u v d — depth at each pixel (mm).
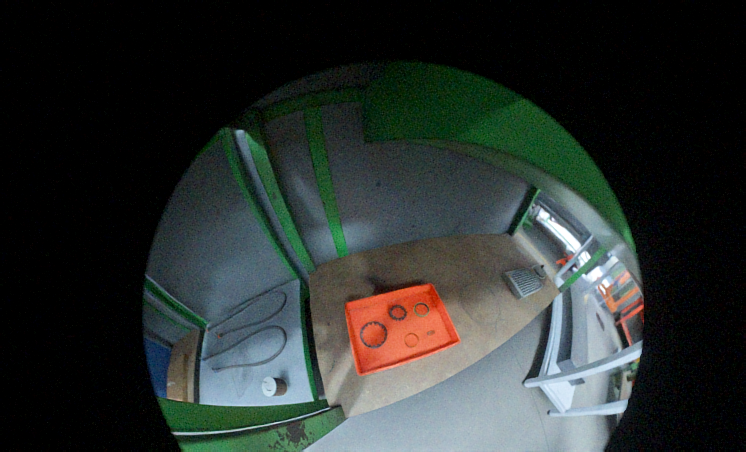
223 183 140
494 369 593
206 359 335
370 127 148
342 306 486
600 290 910
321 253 562
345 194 392
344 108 138
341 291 516
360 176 353
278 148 167
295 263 539
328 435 447
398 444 447
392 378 383
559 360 425
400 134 104
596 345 599
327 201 385
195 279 267
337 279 544
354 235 556
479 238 741
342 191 378
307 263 514
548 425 398
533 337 670
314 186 323
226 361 366
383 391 365
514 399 511
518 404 495
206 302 377
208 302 386
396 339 433
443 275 567
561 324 548
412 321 463
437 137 71
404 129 93
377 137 150
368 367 392
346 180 349
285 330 456
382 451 430
